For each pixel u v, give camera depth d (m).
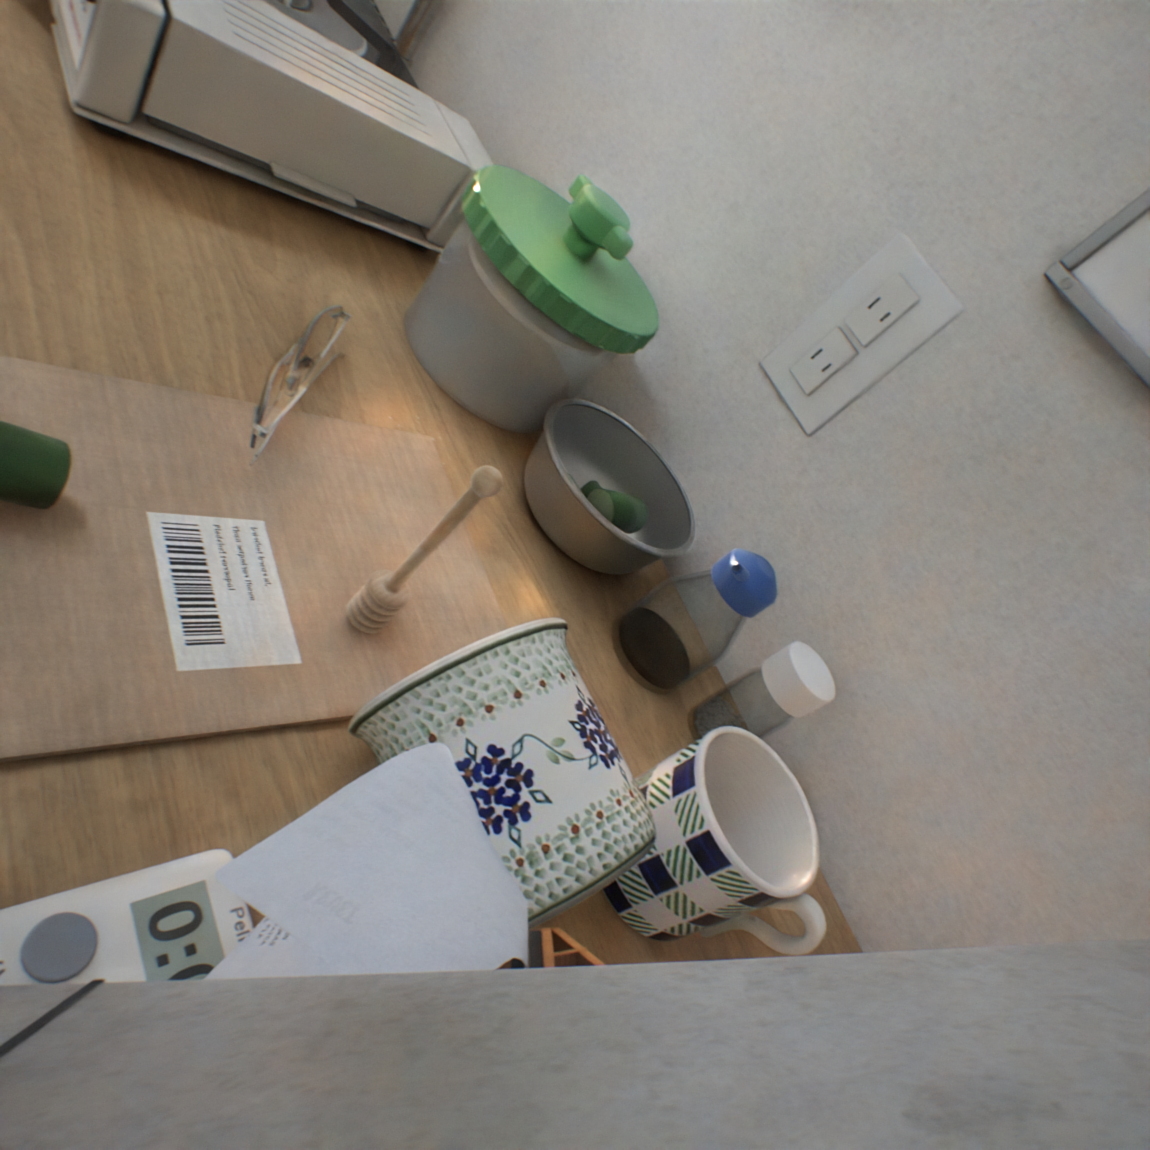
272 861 0.133
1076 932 0.393
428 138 0.523
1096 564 0.391
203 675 0.287
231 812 0.270
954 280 0.443
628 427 0.539
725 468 0.550
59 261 0.361
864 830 0.472
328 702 0.316
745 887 0.314
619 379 0.622
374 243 0.567
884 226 0.473
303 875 0.127
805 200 0.511
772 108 0.530
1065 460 0.402
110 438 0.319
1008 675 0.419
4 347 0.316
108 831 0.241
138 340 0.365
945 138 0.449
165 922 0.223
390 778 0.153
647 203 0.606
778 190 0.525
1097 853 0.388
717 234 0.559
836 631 0.489
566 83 0.674
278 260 0.476
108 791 0.248
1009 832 0.416
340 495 0.389
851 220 0.488
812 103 0.509
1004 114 0.427
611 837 0.261
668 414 0.586
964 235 0.440
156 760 0.263
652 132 0.604
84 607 0.272
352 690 0.327
